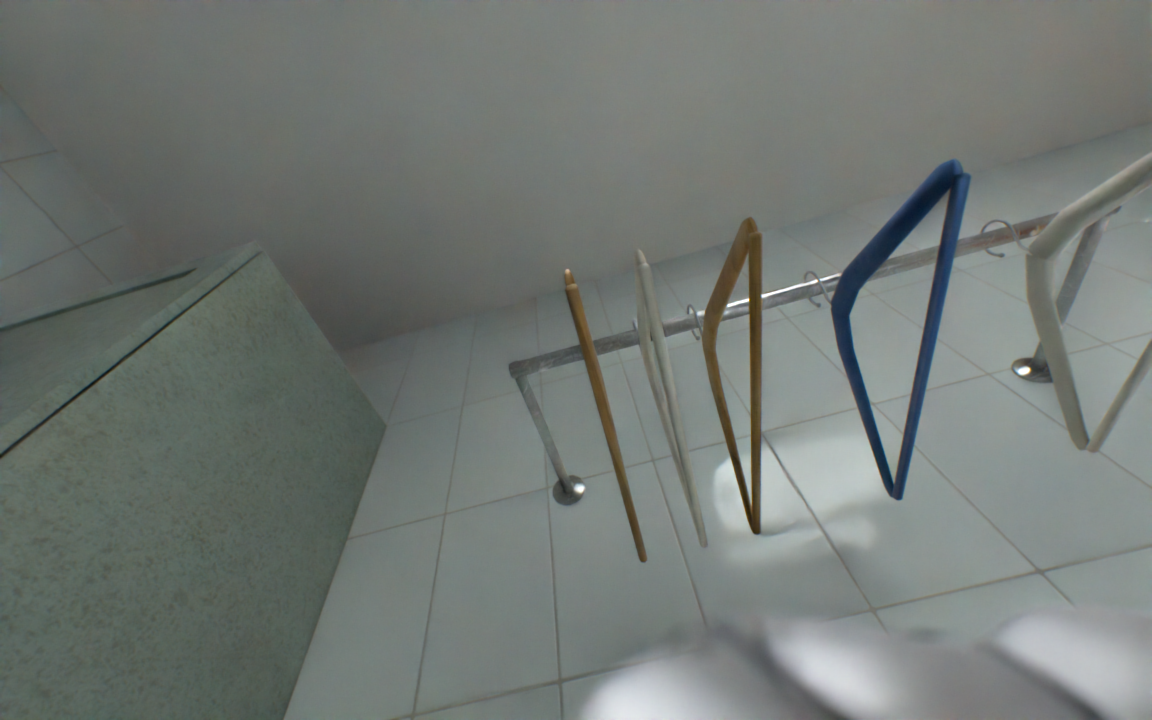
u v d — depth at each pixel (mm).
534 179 1244
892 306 971
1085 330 791
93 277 1097
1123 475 591
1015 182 1251
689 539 672
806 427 778
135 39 995
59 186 1077
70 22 969
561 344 1184
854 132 1261
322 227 1259
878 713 64
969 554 564
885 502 642
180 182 1161
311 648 687
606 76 1125
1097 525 554
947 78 1207
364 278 1353
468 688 588
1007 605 514
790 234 1343
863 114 1237
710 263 1327
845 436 744
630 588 637
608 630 600
